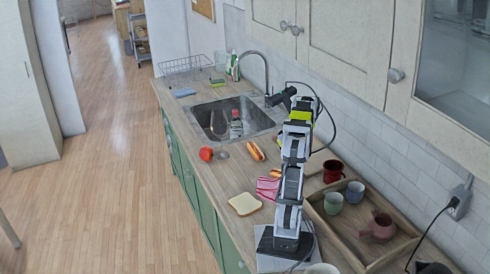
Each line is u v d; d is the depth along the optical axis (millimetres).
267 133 1774
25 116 2934
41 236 2376
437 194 1021
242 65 2428
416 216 1141
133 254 2254
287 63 1809
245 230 1214
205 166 1561
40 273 2056
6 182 2997
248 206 1303
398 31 638
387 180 1269
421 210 1110
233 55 2302
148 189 2870
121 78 5228
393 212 1167
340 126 1499
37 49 3103
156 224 2509
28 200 2757
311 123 1020
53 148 3209
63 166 3215
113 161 3255
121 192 2845
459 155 564
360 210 1242
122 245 2326
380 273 994
